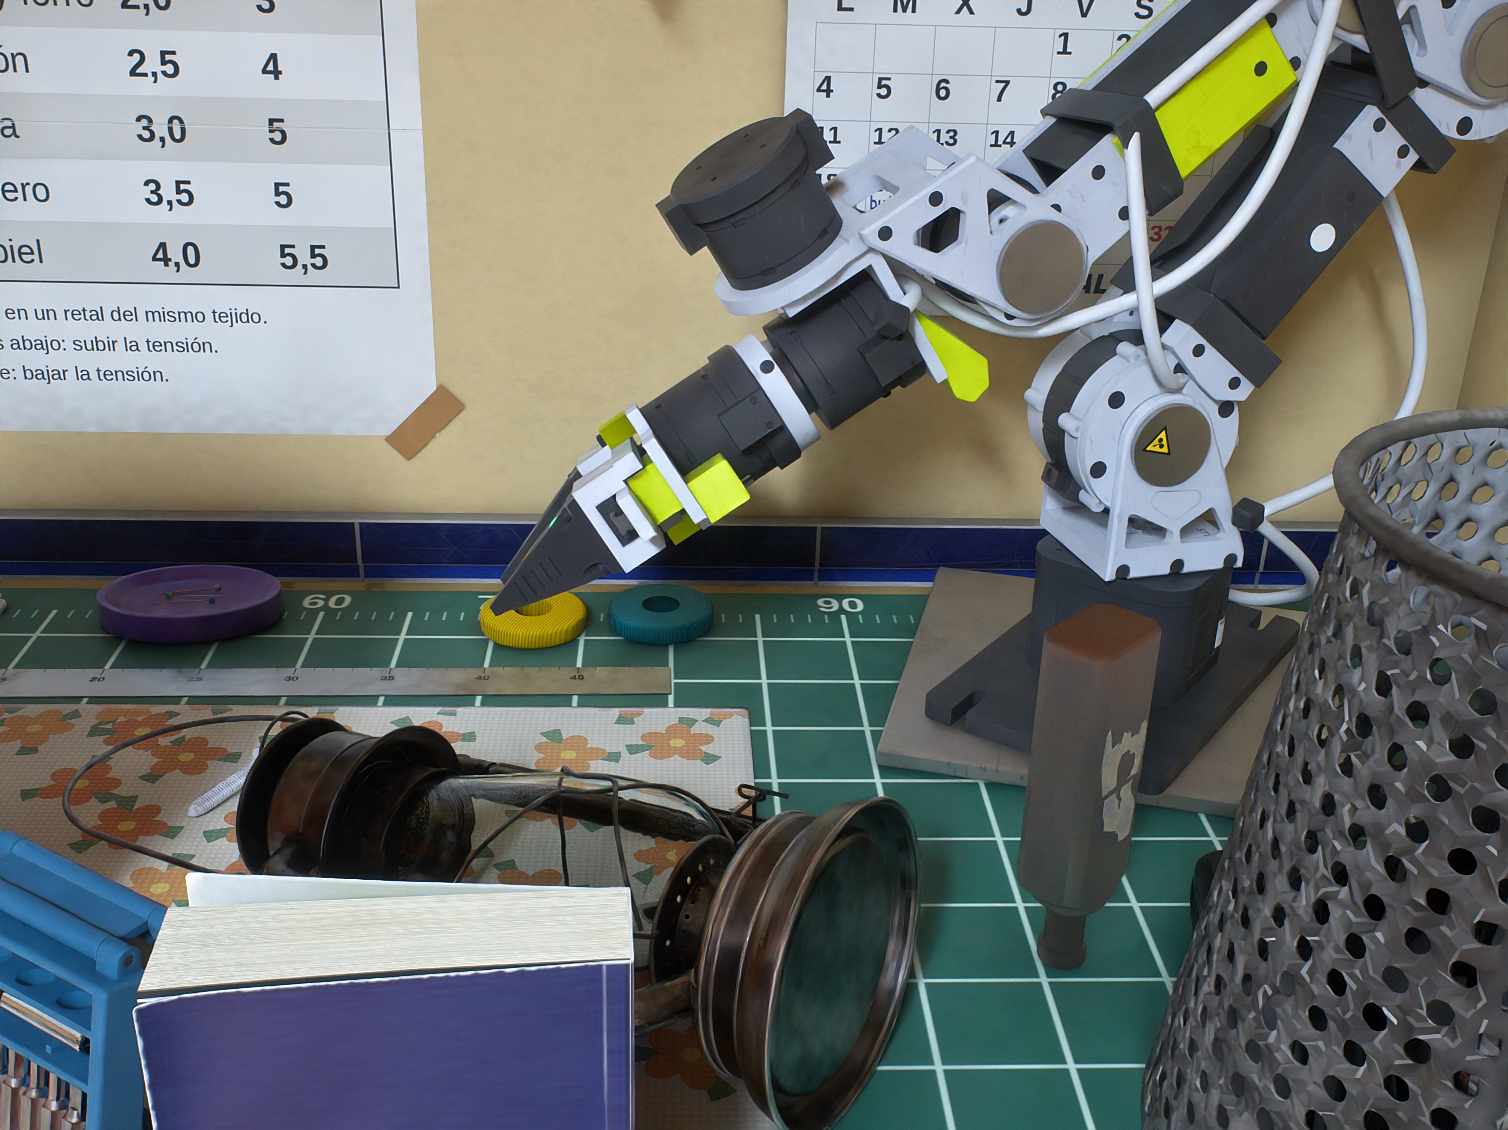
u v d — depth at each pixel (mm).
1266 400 994
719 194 675
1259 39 706
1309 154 756
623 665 889
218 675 863
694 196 683
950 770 792
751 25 890
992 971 659
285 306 941
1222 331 757
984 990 648
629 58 894
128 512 985
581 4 881
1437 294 971
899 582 1023
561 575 693
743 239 690
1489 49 735
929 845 740
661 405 733
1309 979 419
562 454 988
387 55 887
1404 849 392
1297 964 423
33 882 428
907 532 1004
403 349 955
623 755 801
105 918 415
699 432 722
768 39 893
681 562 1006
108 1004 396
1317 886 417
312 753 655
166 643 892
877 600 973
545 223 930
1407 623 388
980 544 1010
